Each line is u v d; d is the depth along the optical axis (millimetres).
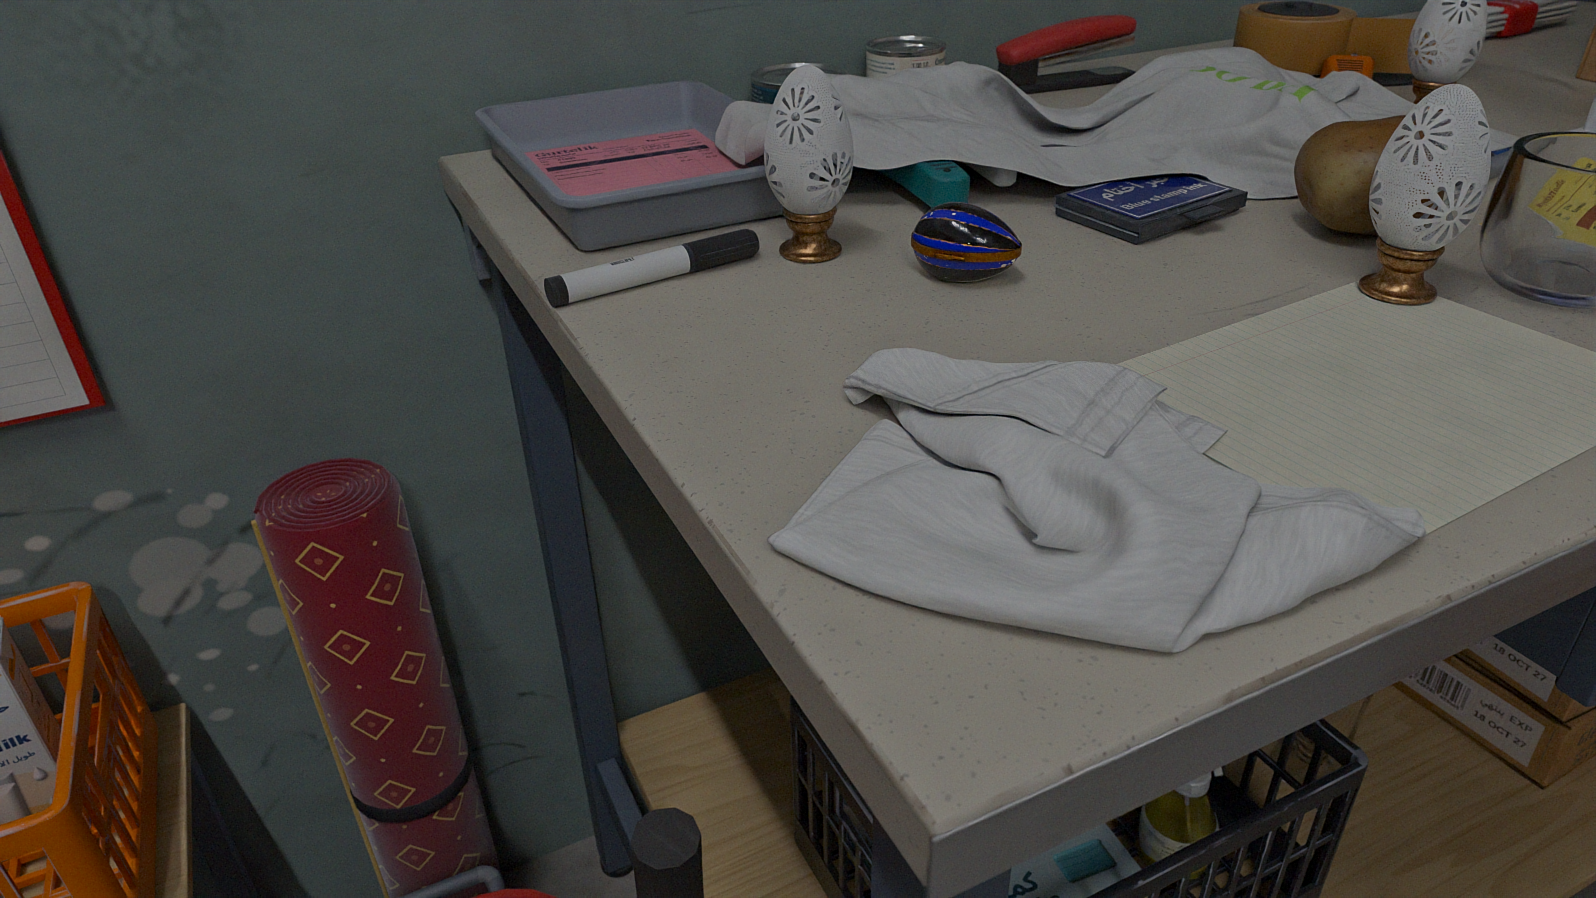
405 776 980
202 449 905
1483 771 1122
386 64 832
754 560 410
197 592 960
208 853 1042
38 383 809
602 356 561
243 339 879
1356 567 382
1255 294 610
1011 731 334
